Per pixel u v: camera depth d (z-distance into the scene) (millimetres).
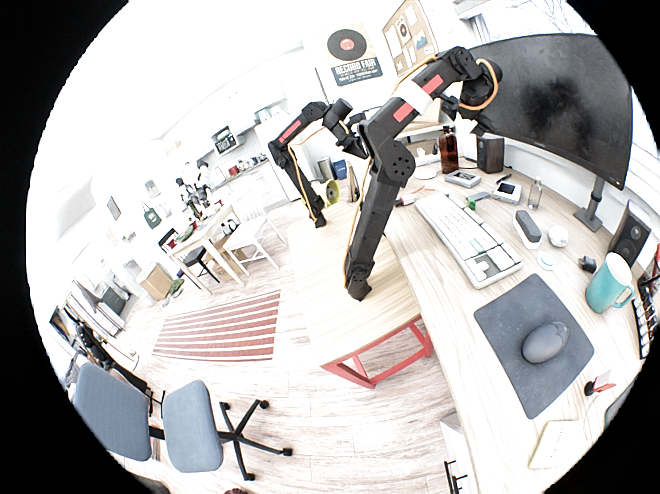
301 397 778
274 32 1341
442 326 273
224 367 1011
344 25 937
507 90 290
